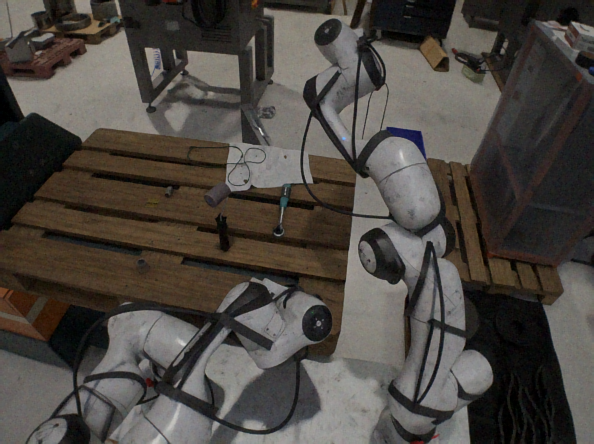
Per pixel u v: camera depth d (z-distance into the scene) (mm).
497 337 1944
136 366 737
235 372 1132
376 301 2244
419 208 693
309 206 1434
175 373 599
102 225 1258
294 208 1359
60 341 1680
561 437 1582
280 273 1213
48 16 4790
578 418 1775
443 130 3627
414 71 4560
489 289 2248
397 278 735
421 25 4932
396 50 5013
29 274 1103
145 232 1246
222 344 1193
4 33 5139
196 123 3490
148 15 2819
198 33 2872
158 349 789
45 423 535
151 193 1379
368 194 2909
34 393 1747
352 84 795
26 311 1452
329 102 824
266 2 6281
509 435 1594
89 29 4794
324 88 809
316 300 730
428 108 3917
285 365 724
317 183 1529
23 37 4150
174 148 1577
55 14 4905
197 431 572
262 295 706
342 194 1424
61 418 545
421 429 867
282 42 4985
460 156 3336
